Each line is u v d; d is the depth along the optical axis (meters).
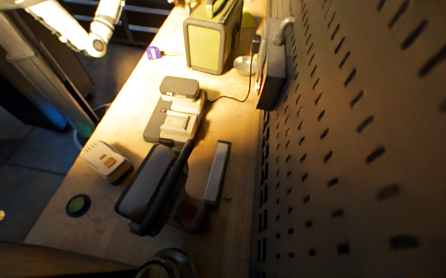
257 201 0.466
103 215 0.486
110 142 0.602
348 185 0.144
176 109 0.635
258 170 0.521
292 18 0.395
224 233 0.474
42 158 1.595
